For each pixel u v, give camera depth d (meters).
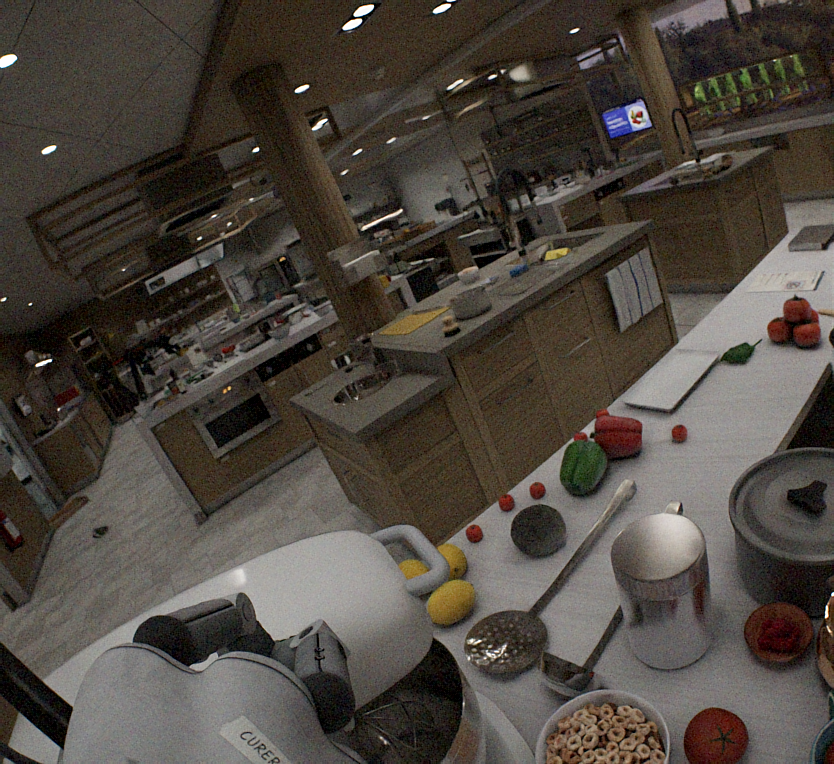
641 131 6.266
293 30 2.017
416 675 0.515
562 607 0.649
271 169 2.532
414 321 2.590
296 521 3.123
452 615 0.685
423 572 0.775
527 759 0.441
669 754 0.353
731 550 0.591
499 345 2.163
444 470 2.119
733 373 0.948
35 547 4.320
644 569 0.456
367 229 11.958
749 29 4.242
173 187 3.459
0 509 4.004
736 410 0.842
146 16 1.477
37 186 2.455
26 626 3.174
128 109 2.209
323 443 2.609
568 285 2.324
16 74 1.338
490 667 0.590
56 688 0.319
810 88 4.073
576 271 2.311
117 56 1.646
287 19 1.872
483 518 0.909
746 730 0.354
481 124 8.773
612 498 0.768
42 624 3.115
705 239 3.313
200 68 2.185
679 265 3.629
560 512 0.831
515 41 3.824
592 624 0.600
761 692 0.407
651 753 0.370
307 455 4.033
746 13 4.151
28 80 1.424
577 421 2.461
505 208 2.621
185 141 3.199
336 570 0.357
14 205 2.494
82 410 7.342
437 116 6.820
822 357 0.838
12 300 4.953
